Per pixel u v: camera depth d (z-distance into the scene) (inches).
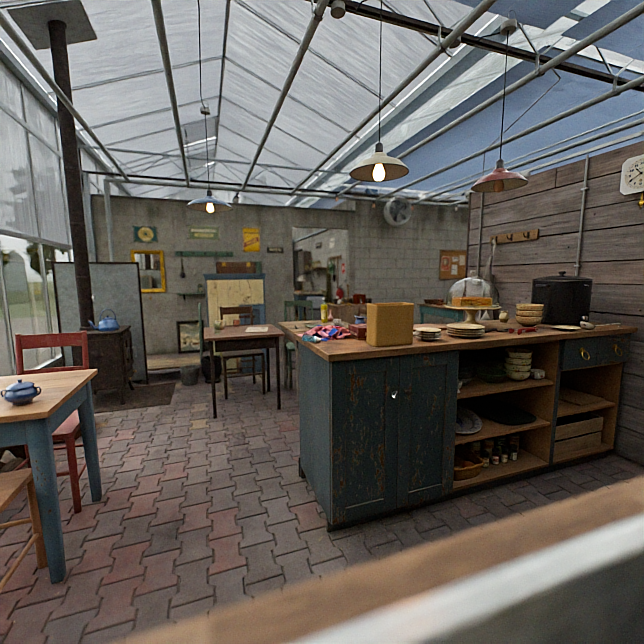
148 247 208.46
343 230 272.99
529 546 17.40
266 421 115.73
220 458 92.36
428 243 275.09
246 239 226.95
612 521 19.13
